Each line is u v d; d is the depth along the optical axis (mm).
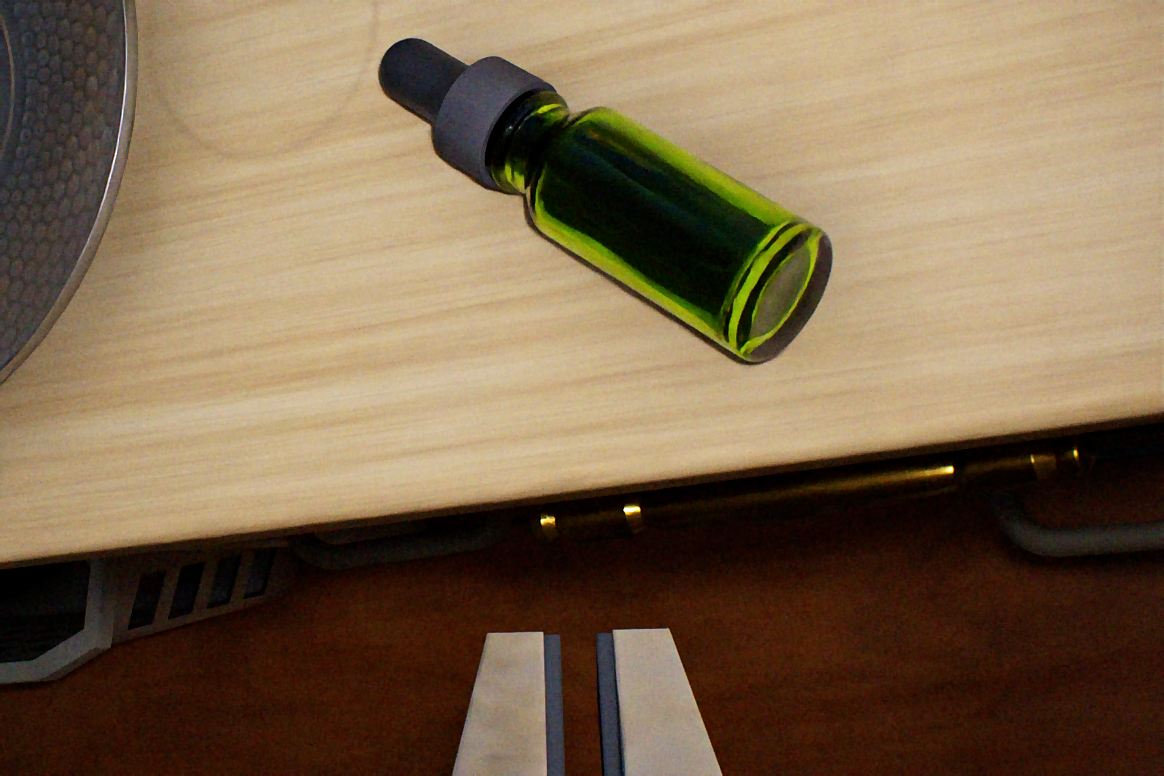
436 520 1454
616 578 1388
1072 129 387
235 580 1425
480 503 442
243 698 1513
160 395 476
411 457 446
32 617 1588
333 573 1488
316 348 459
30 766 1595
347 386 454
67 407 488
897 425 398
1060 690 1248
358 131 458
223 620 1526
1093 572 1246
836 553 1321
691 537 1367
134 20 469
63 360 490
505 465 435
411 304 449
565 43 437
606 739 257
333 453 454
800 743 1321
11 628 1520
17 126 497
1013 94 393
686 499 502
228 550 1408
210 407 470
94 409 485
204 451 470
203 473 469
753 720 1336
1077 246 385
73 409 487
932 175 399
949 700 1279
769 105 415
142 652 1557
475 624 1433
